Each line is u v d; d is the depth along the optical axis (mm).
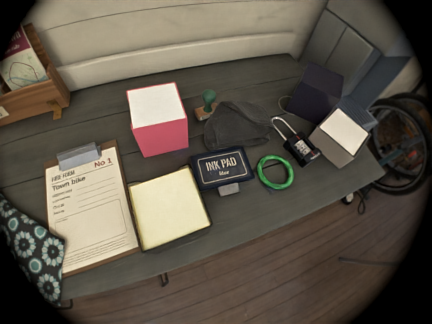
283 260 1109
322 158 432
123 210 341
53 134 413
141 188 282
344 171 419
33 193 342
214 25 497
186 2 424
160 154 408
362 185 404
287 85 551
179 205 274
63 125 427
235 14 489
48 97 412
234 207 362
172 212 268
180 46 495
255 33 558
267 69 582
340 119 430
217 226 343
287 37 581
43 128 419
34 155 383
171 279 1021
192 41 515
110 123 439
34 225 298
